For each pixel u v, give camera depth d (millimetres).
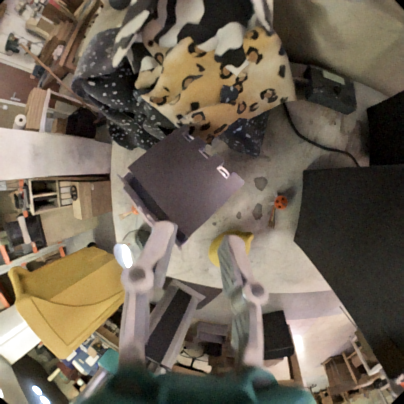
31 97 463
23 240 606
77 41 461
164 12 56
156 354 445
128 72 133
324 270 124
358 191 84
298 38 117
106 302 972
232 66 97
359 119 160
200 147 134
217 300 1277
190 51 92
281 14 80
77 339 514
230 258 64
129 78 141
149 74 132
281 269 277
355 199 88
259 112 167
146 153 127
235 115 156
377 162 138
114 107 177
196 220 123
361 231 76
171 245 65
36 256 1407
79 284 771
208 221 305
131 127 237
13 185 1105
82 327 620
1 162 294
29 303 318
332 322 918
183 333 649
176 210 122
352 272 76
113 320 1825
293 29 102
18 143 382
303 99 201
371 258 57
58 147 707
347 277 80
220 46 82
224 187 130
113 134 239
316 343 1015
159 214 150
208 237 312
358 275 66
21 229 595
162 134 248
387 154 109
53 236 903
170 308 791
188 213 123
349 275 78
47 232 837
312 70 148
